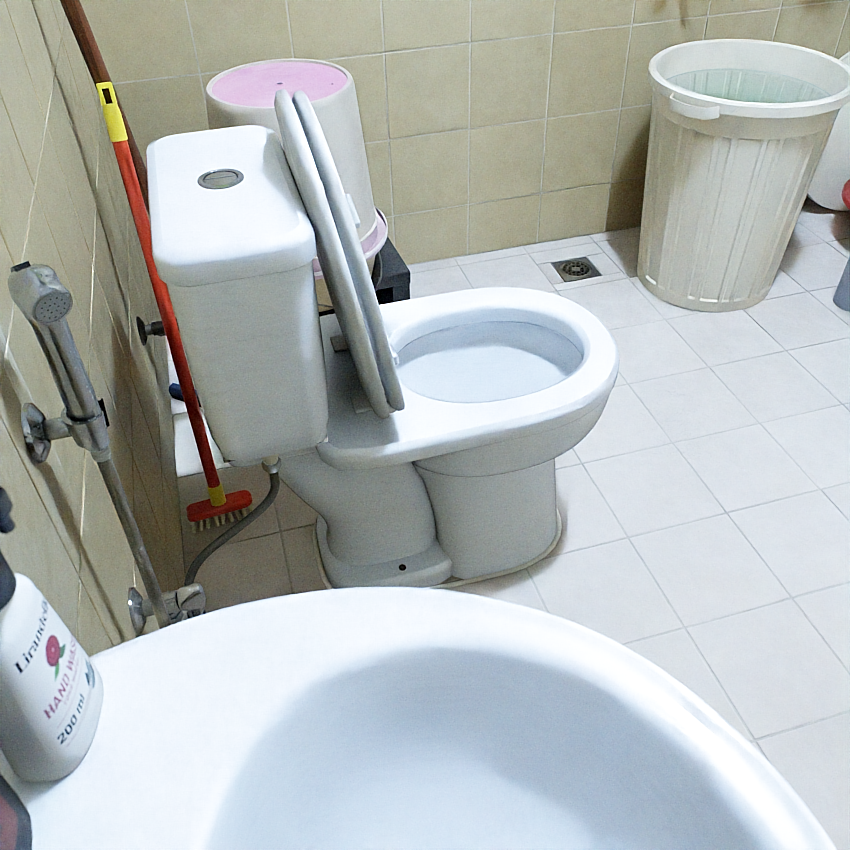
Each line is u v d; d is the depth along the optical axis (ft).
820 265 7.318
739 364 6.252
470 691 1.489
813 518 5.063
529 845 1.493
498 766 1.520
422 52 6.292
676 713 1.334
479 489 4.438
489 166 7.071
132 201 4.192
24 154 2.918
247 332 3.098
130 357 4.489
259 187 3.203
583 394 3.917
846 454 5.485
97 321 3.691
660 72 6.401
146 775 1.275
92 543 2.729
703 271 6.527
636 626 4.499
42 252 2.883
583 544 4.946
